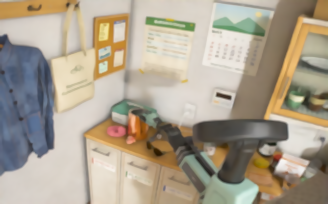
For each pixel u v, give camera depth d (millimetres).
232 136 584
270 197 1382
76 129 1612
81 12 1290
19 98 1080
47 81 1185
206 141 612
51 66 1196
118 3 1505
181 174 1445
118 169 1666
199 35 1520
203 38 1518
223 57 1511
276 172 1367
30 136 1204
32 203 1474
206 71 1601
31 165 1372
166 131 1233
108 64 1636
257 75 1472
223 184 678
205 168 1076
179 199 1546
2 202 1266
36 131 1222
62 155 1577
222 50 1496
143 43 1703
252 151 621
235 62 1493
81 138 1688
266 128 593
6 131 1064
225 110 1657
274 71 1419
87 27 1370
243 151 618
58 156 1547
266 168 1436
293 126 1483
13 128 1098
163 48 1657
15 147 1145
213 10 1415
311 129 1441
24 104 1123
